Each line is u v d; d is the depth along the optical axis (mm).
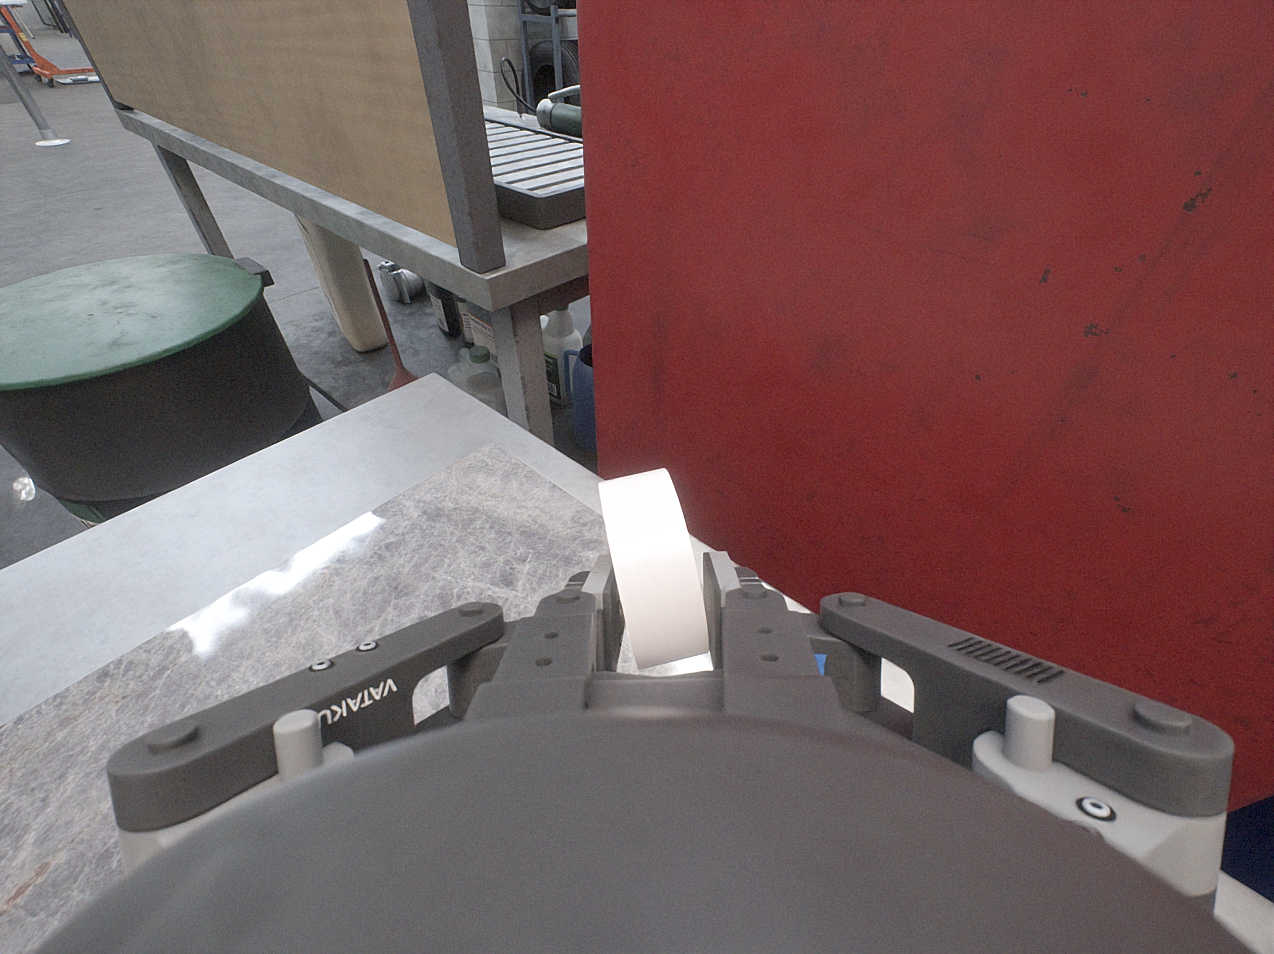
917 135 301
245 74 750
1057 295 298
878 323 372
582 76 423
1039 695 68
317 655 293
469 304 1535
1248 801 376
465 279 649
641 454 634
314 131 706
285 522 362
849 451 442
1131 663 378
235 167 955
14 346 783
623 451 656
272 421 1007
